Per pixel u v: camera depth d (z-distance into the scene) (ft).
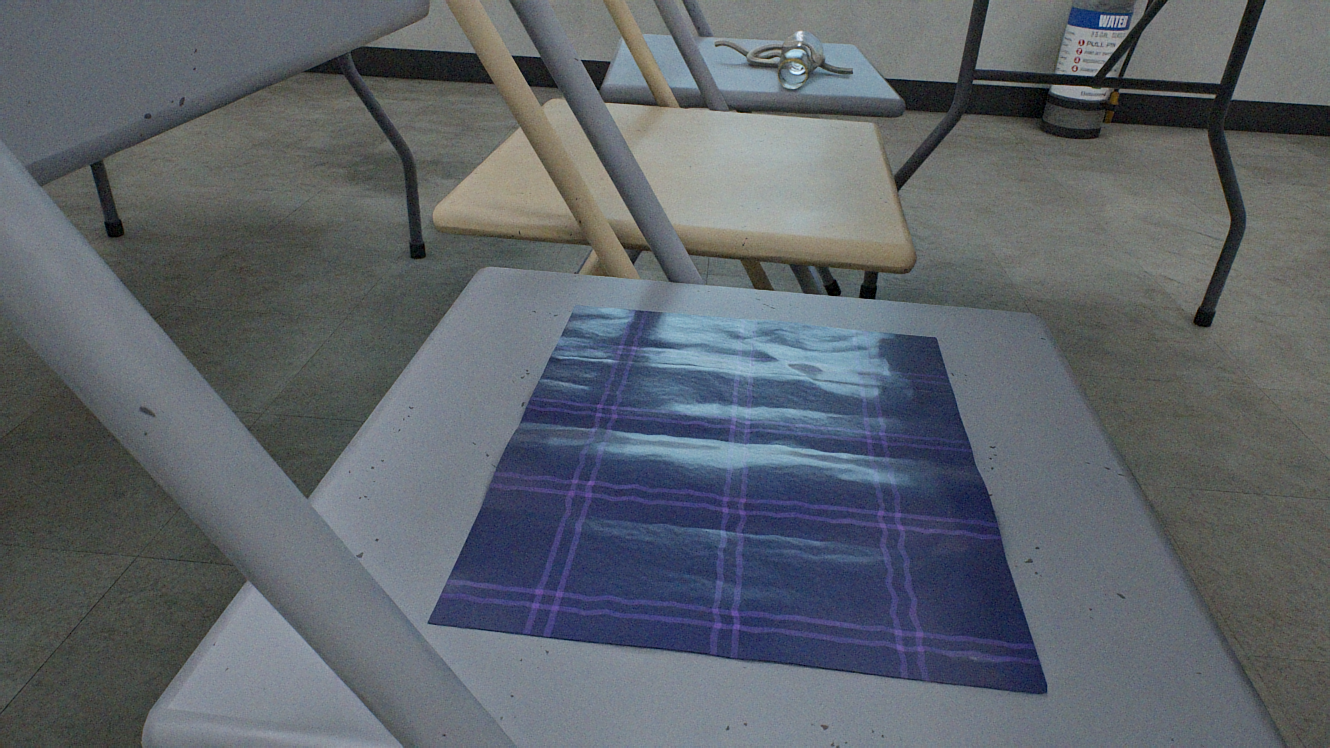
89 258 0.634
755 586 1.185
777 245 2.320
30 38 0.850
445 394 1.577
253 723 0.978
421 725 0.779
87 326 0.620
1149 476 4.093
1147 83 4.861
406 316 5.152
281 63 1.268
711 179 2.699
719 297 1.975
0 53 0.817
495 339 1.762
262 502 0.694
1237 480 4.096
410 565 1.200
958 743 0.992
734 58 4.359
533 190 2.542
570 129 3.117
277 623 1.101
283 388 4.421
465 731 0.801
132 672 2.892
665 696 1.031
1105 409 4.592
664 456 1.417
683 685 1.046
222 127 8.306
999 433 1.545
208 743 0.969
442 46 10.146
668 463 1.399
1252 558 3.626
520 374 1.649
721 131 3.180
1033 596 1.200
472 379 1.626
